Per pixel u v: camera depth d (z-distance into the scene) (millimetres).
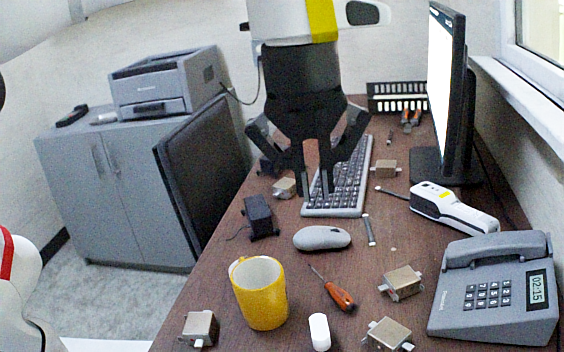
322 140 394
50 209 2117
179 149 1014
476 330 495
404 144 1163
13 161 1809
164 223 1687
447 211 757
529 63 754
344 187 941
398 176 992
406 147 1142
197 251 1104
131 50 1785
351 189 926
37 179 2009
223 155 1262
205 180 1130
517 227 732
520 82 737
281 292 580
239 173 1359
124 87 1451
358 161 1041
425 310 588
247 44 1685
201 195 1104
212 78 1626
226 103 1306
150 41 1747
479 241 601
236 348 570
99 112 1805
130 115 1507
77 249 1923
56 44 1828
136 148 1522
